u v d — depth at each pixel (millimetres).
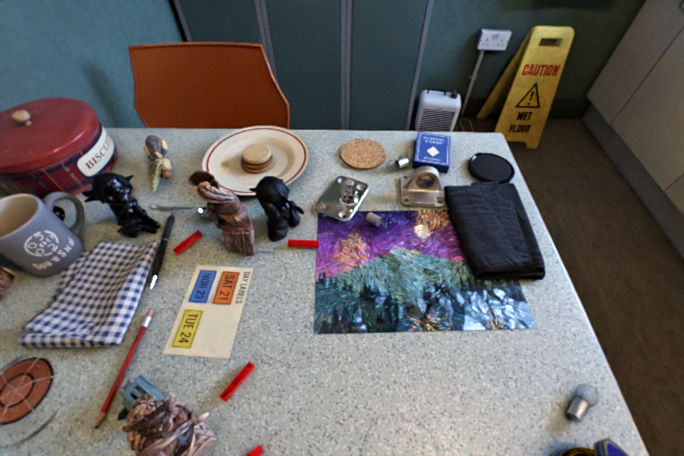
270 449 342
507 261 458
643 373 1091
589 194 1606
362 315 433
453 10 1551
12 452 335
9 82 617
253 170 584
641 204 1569
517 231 505
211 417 359
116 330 403
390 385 382
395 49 1302
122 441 343
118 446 341
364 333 419
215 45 799
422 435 351
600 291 1279
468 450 343
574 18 1570
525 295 454
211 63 829
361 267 478
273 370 390
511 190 559
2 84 604
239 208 431
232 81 859
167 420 246
